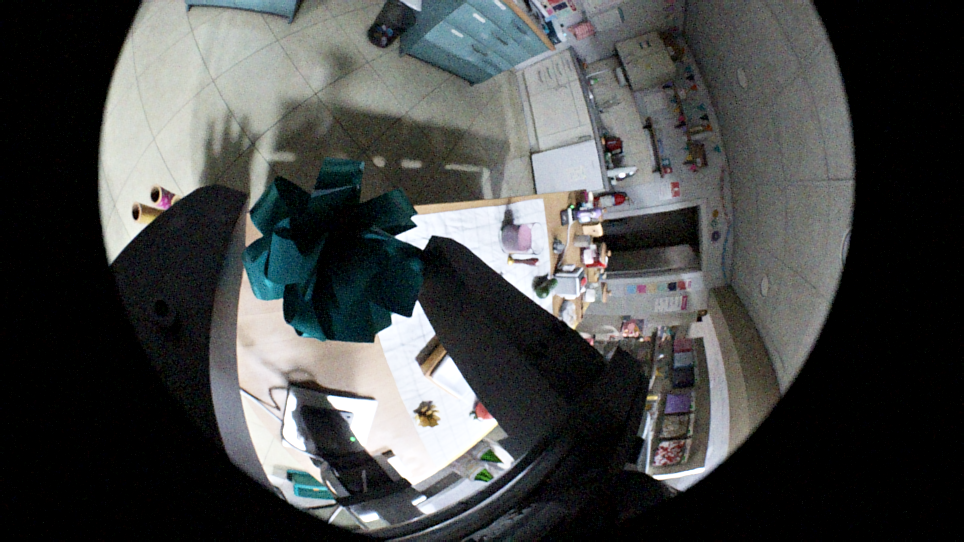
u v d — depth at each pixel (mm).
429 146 1595
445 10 1169
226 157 606
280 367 147
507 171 2324
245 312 143
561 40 1469
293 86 902
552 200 849
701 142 1802
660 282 2036
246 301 150
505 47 1528
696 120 1833
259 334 146
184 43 305
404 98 1488
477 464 733
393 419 226
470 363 53
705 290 1591
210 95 520
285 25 833
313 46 991
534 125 2823
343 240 62
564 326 59
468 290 62
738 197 1339
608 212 2606
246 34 641
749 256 1005
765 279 632
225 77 581
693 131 1790
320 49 1028
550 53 2524
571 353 51
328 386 184
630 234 4389
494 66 1777
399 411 242
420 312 343
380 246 61
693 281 1736
